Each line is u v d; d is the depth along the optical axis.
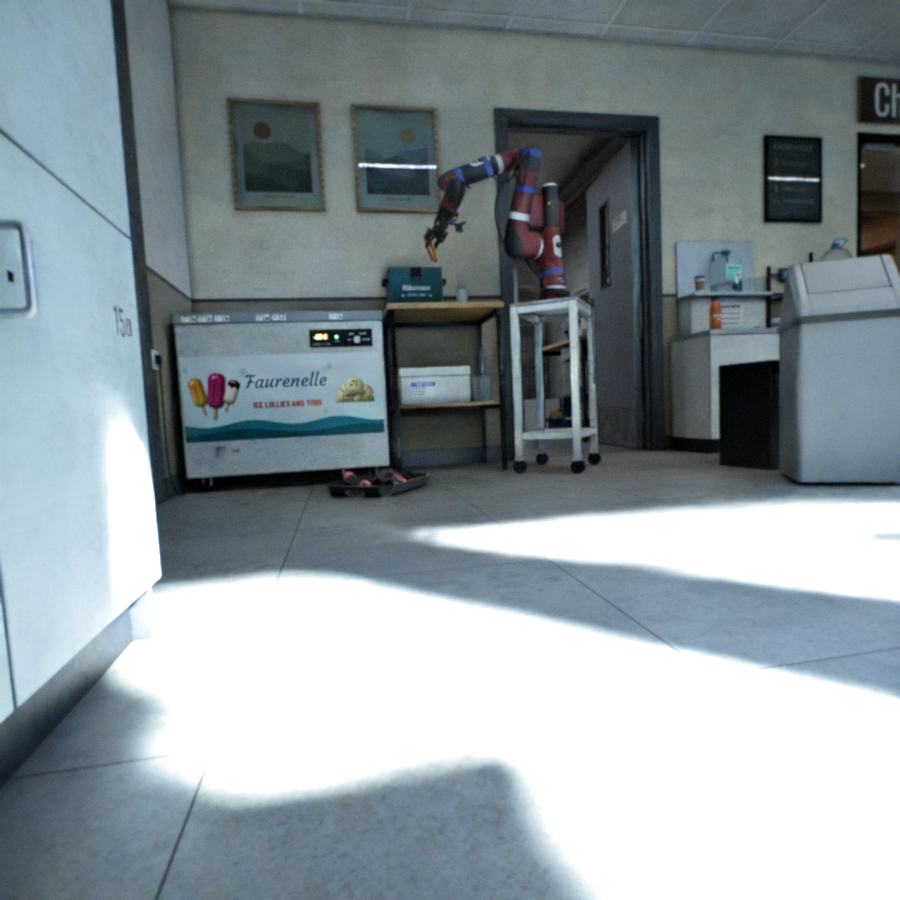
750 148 3.861
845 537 1.394
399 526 1.777
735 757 0.570
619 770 0.559
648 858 0.450
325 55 3.317
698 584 1.099
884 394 2.059
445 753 0.600
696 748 0.588
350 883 0.439
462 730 0.641
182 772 0.588
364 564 1.356
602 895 0.418
